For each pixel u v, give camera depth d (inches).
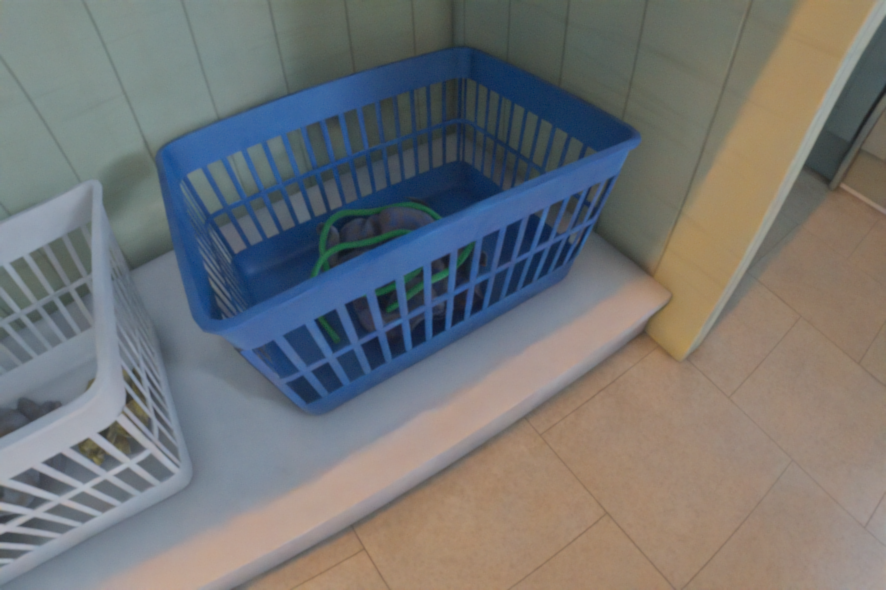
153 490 17.84
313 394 23.21
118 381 13.73
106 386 12.17
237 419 22.36
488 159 37.34
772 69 16.01
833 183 42.73
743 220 20.82
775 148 17.62
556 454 25.76
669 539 21.99
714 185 21.46
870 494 22.13
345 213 28.04
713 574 20.42
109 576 16.50
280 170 33.75
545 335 25.59
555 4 24.31
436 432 21.94
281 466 20.74
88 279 22.43
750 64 16.75
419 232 16.01
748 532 21.67
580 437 26.40
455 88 37.65
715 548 21.34
